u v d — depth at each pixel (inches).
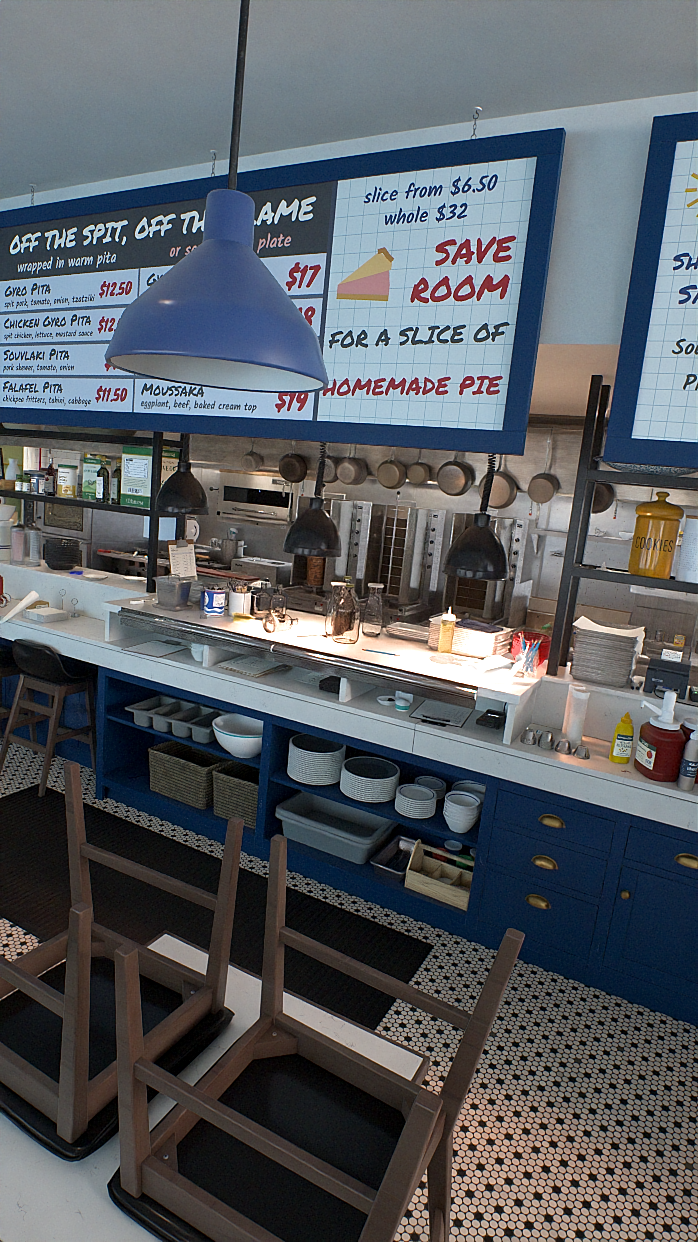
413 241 94.52
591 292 87.65
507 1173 76.16
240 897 123.18
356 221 98.01
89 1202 40.88
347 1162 43.89
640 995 104.96
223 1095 47.85
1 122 103.22
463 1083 44.89
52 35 80.26
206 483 292.62
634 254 81.64
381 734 116.68
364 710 117.71
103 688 148.91
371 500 257.81
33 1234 38.67
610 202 85.20
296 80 85.96
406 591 230.75
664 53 73.12
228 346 33.65
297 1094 48.58
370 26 74.07
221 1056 51.00
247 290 34.97
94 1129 44.18
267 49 79.96
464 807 114.42
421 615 237.85
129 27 77.75
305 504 251.65
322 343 102.98
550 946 108.90
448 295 93.24
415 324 95.92
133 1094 38.96
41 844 133.42
